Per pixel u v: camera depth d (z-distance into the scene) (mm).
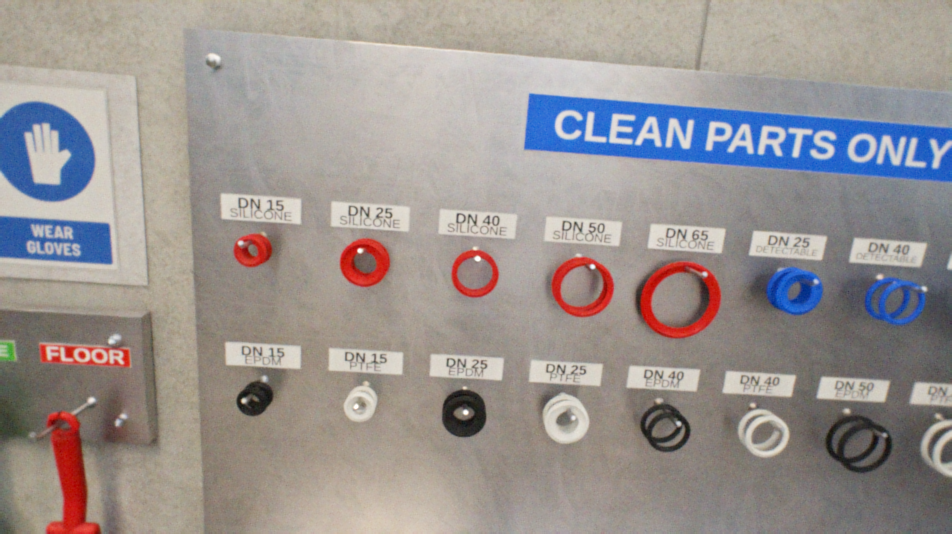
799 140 635
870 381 709
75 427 634
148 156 639
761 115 627
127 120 627
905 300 666
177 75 620
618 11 619
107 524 749
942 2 628
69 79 615
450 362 685
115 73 617
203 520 752
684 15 622
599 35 624
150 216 655
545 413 684
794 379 705
